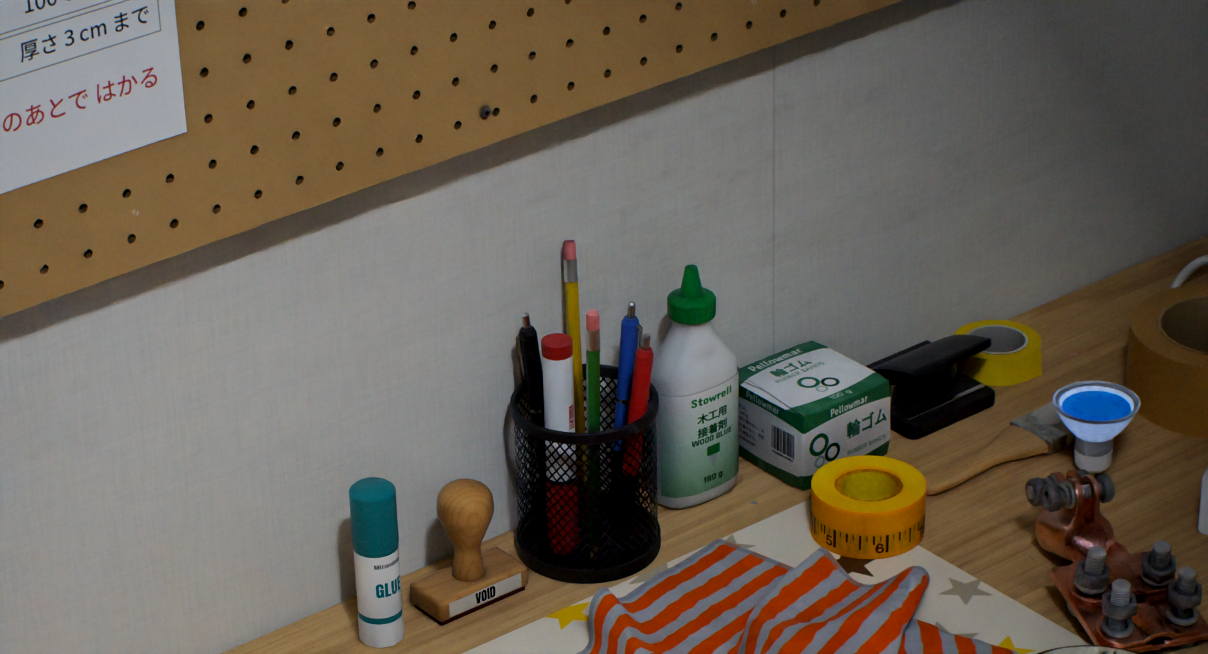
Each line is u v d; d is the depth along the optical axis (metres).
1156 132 2.115
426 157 1.722
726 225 1.914
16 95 1.554
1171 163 2.137
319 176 1.684
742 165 1.902
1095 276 2.138
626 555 1.870
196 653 1.806
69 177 1.592
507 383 1.862
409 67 1.690
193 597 1.788
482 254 1.810
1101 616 1.762
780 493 1.925
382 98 1.688
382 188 1.748
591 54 1.761
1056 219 2.090
